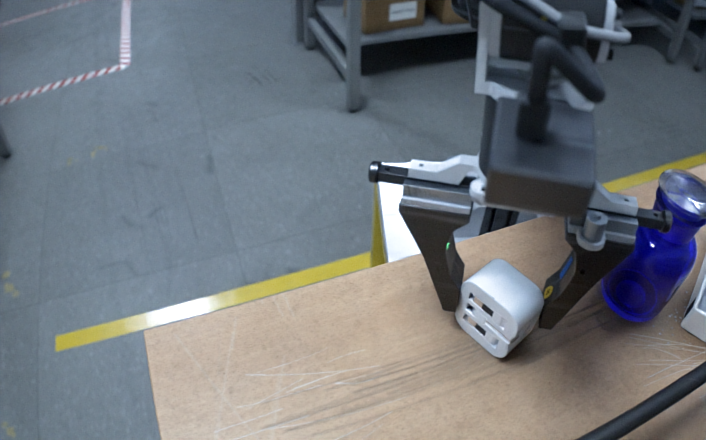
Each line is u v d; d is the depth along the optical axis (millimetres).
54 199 1612
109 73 2196
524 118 186
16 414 1079
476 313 330
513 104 206
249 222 1540
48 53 2399
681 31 2230
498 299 308
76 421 1084
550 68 165
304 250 1466
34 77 2223
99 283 1372
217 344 344
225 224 1534
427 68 2175
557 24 196
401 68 2170
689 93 2161
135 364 1202
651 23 2311
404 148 1784
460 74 2147
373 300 371
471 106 1975
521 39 213
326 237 1500
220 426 303
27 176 1699
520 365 332
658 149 1828
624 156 1787
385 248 852
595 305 365
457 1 306
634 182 1685
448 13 1970
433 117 1917
